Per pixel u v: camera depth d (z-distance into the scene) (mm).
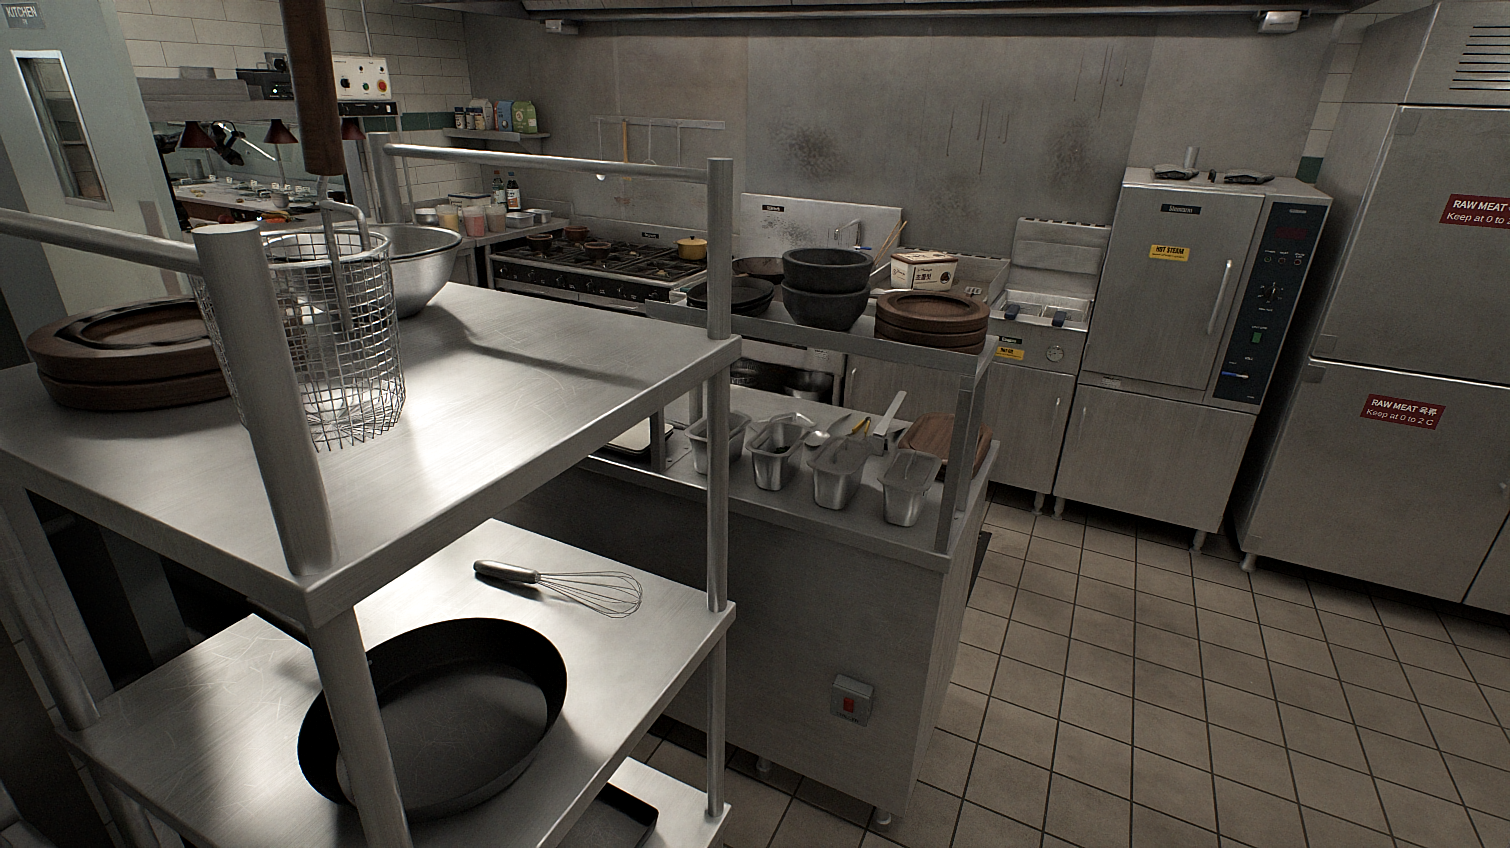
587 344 821
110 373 608
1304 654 2442
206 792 739
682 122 4010
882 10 3247
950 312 1367
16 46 2489
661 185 4220
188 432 595
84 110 2445
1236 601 2691
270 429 391
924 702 1583
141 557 950
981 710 2181
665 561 1751
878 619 1529
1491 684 2338
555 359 774
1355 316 2340
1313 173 2890
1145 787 1953
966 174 3461
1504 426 2272
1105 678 2315
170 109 2903
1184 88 2976
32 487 555
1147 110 3058
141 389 617
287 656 914
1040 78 3185
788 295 1420
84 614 1049
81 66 2362
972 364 1240
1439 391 2313
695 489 1612
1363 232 2255
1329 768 2025
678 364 771
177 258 375
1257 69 2852
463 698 854
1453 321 2236
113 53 2261
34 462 543
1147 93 3037
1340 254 2369
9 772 832
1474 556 2430
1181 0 2774
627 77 4069
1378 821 1879
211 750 785
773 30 3619
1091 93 3122
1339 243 2405
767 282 1617
